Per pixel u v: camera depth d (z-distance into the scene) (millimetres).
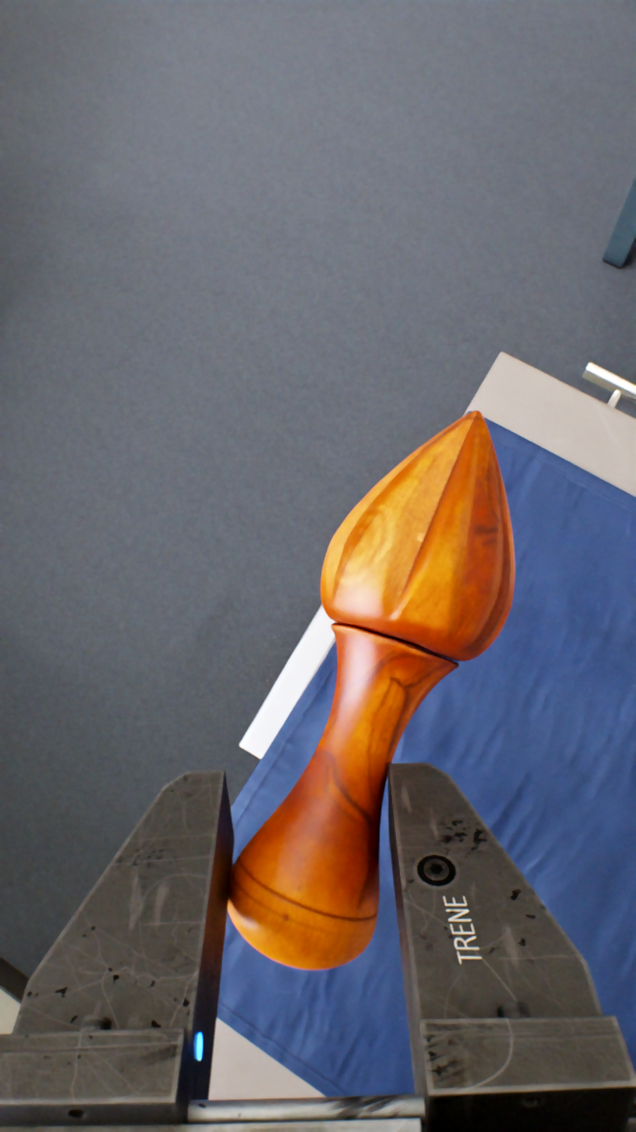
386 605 191
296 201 1548
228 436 1512
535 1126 135
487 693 515
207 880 177
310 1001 509
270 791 528
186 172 1590
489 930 163
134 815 1454
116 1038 141
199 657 1471
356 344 1496
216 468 1508
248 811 529
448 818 189
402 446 1461
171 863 182
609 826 494
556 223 1467
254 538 1482
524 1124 135
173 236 1577
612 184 1460
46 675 1510
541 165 1484
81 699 1495
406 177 1520
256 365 1520
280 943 192
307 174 1551
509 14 1529
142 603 1499
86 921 170
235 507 1494
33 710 1506
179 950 163
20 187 1642
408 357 1479
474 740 513
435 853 181
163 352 1551
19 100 1668
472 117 1515
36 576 1536
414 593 189
